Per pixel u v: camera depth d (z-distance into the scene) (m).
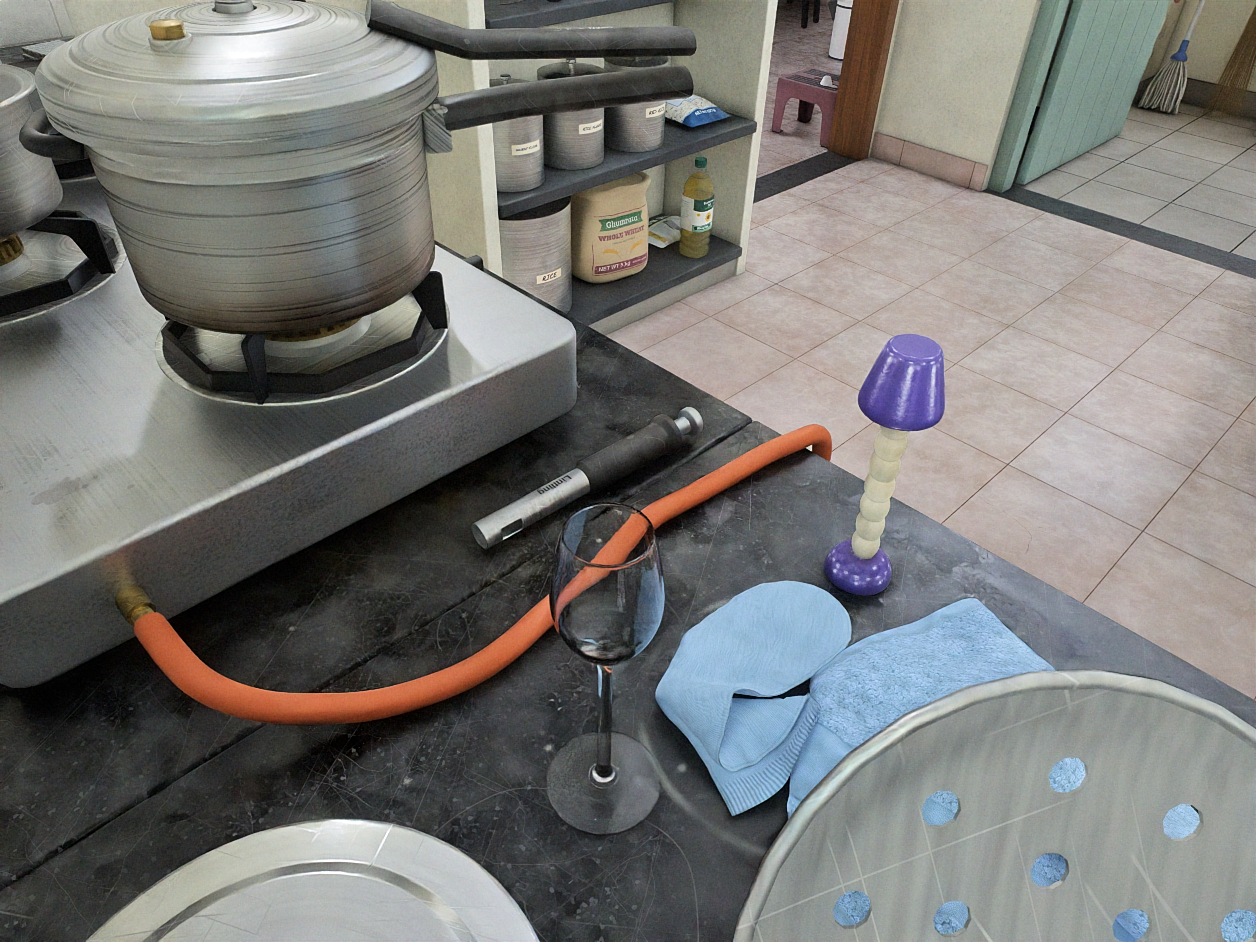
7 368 0.565
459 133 1.849
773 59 4.688
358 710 0.451
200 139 0.430
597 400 0.705
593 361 0.750
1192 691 0.497
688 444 0.663
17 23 1.450
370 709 0.453
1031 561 1.773
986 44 3.072
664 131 2.328
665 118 2.382
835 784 0.126
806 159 3.526
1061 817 0.135
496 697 0.481
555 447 0.656
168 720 0.465
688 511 0.604
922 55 3.250
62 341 0.592
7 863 0.404
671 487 0.623
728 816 0.431
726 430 0.678
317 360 0.581
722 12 2.343
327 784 0.438
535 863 0.410
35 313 0.617
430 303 0.603
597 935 0.386
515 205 1.948
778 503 0.613
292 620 0.520
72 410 0.532
